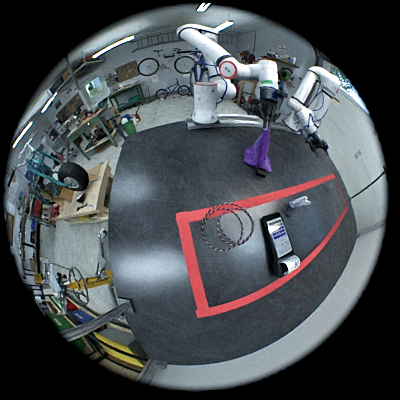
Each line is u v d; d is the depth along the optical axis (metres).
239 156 0.446
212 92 0.351
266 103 0.255
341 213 0.289
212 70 0.309
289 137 0.544
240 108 2.141
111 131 1.492
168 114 1.997
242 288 0.247
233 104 2.252
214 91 0.350
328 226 0.281
